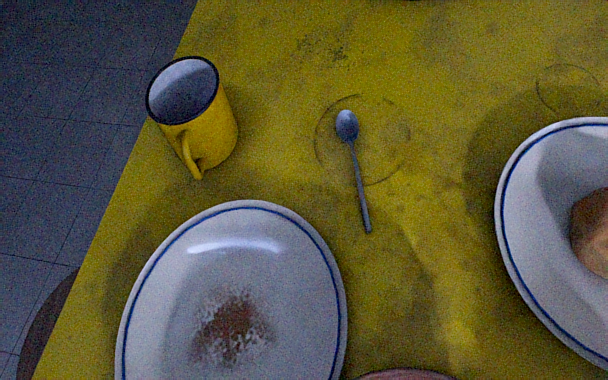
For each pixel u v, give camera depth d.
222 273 0.429
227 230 0.442
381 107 0.506
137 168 0.517
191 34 0.623
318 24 0.593
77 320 0.433
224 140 0.481
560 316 0.353
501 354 0.359
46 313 0.768
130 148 1.539
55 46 1.894
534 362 0.353
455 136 0.471
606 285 0.369
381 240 0.425
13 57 1.901
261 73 0.563
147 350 0.395
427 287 0.396
